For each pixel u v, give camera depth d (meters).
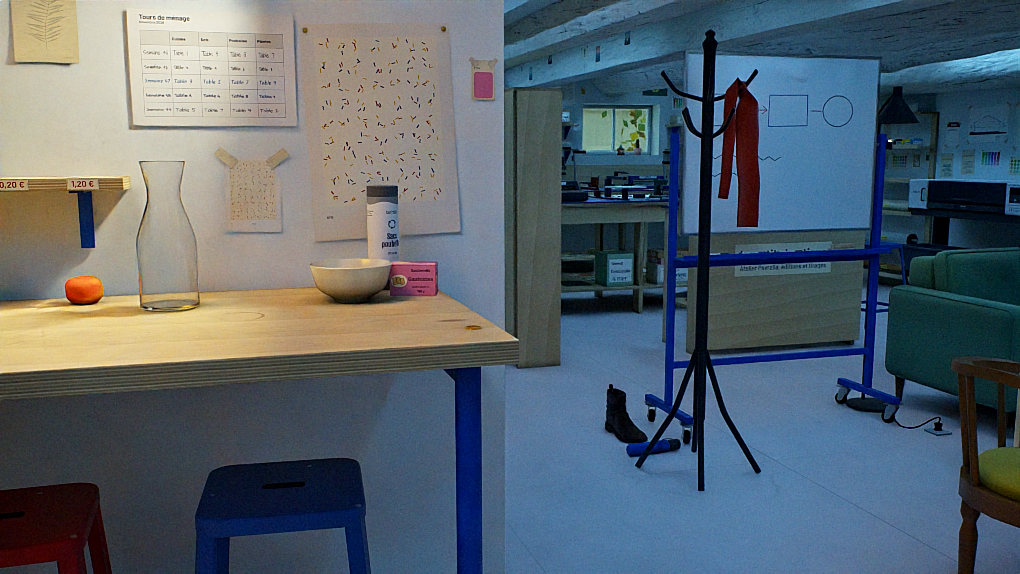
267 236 1.796
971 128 7.753
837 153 4.215
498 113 1.892
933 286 4.559
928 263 4.549
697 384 3.589
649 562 2.853
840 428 4.237
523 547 2.965
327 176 1.810
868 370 4.430
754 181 3.464
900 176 8.603
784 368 5.425
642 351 5.908
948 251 4.484
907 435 4.128
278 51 1.750
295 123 1.777
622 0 4.050
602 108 10.036
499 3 1.860
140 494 1.797
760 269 5.770
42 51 1.637
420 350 1.254
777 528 3.108
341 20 1.777
